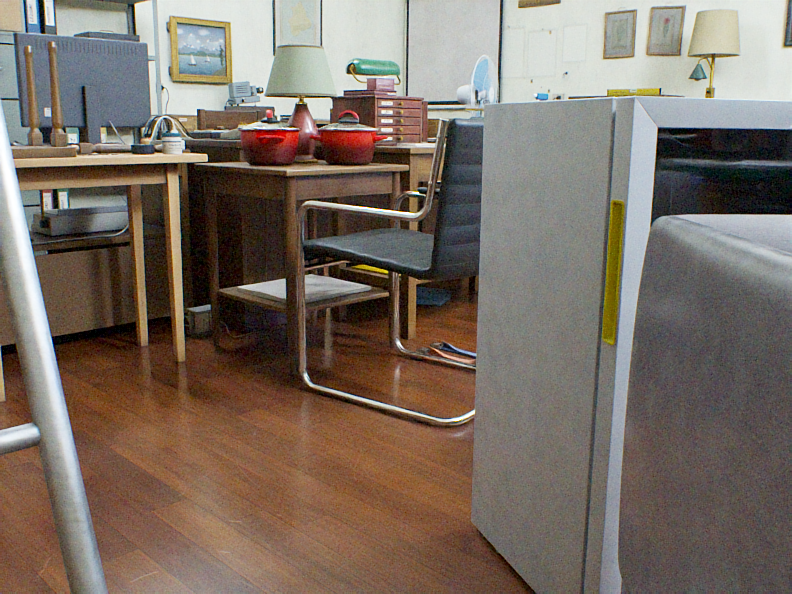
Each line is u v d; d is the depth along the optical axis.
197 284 3.351
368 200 3.521
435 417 2.164
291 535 1.581
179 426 2.150
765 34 5.002
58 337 3.040
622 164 1.053
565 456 1.241
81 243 2.875
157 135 3.144
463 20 6.654
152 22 5.484
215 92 5.925
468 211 2.114
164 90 5.630
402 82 7.295
